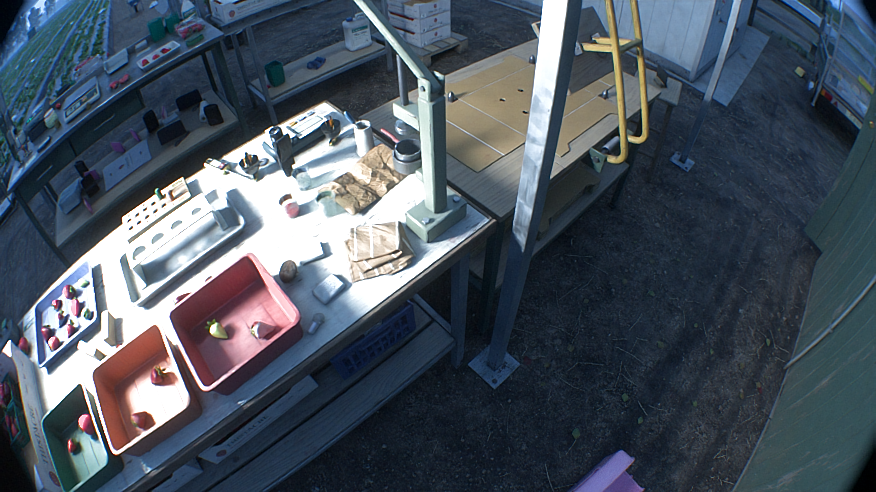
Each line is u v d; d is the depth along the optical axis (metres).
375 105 2.773
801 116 3.006
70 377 0.629
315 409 1.192
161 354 0.697
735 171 2.347
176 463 0.569
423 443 1.388
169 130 2.155
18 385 0.557
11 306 1.632
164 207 0.935
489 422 1.434
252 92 2.642
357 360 1.231
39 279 1.813
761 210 2.109
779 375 1.417
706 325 1.640
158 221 0.917
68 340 0.657
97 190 1.940
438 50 3.074
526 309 1.744
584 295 1.779
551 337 1.654
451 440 1.394
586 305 1.747
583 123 1.359
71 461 0.487
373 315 0.776
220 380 0.602
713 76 1.858
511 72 1.590
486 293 1.424
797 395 1.129
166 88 3.305
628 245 1.954
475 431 1.413
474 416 1.452
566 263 1.893
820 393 0.928
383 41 3.230
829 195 1.666
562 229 1.626
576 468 1.297
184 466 0.928
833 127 2.994
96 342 0.700
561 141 1.290
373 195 0.965
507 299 1.151
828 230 1.741
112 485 0.490
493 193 1.144
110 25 5.770
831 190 1.639
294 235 0.902
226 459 1.057
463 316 1.249
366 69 3.137
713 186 2.240
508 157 1.243
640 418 1.395
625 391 1.480
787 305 1.655
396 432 1.415
